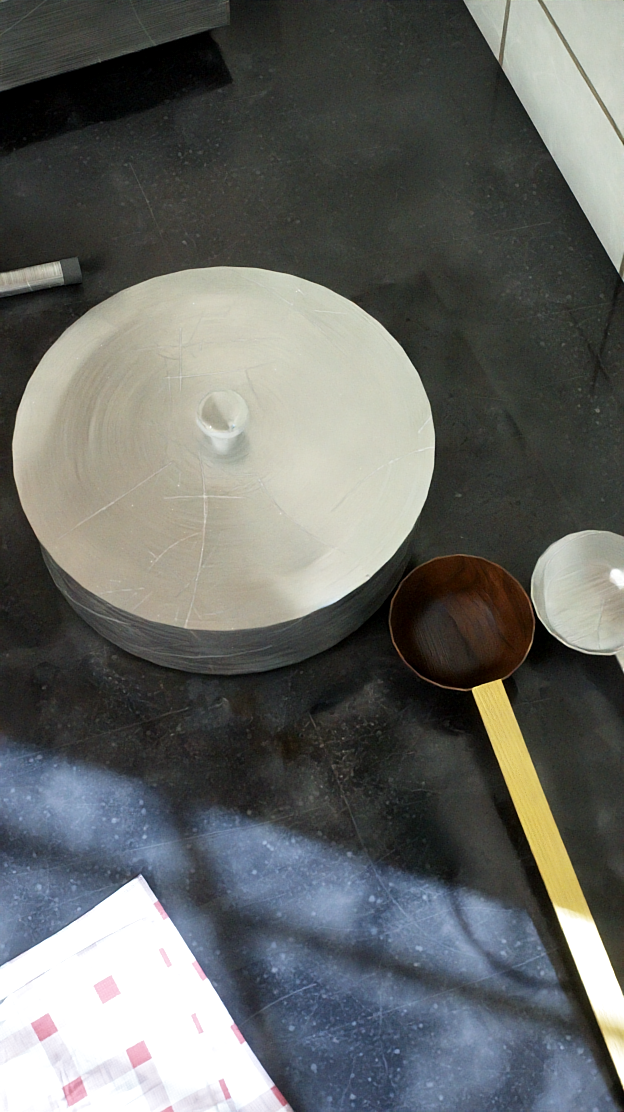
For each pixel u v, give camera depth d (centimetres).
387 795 84.6
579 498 91.7
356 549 83.3
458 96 103.0
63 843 83.5
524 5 97.7
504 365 95.1
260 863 83.2
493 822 84.1
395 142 101.5
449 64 104.0
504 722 83.7
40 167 100.6
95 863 83.2
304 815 84.2
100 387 86.8
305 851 83.5
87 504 84.1
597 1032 79.9
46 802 84.4
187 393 86.4
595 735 86.0
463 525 90.9
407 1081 78.9
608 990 79.6
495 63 104.0
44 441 85.7
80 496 84.2
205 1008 80.1
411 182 100.3
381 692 86.9
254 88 103.1
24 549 90.1
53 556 83.4
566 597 88.9
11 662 87.5
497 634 87.8
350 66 103.9
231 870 83.0
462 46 104.6
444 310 96.6
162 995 80.1
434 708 86.6
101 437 85.5
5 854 83.3
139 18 99.1
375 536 83.7
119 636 86.3
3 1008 79.8
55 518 84.0
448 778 85.0
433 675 86.7
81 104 102.5
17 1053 79.1
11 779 84.9
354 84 103.3
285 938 81.7
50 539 83.6
